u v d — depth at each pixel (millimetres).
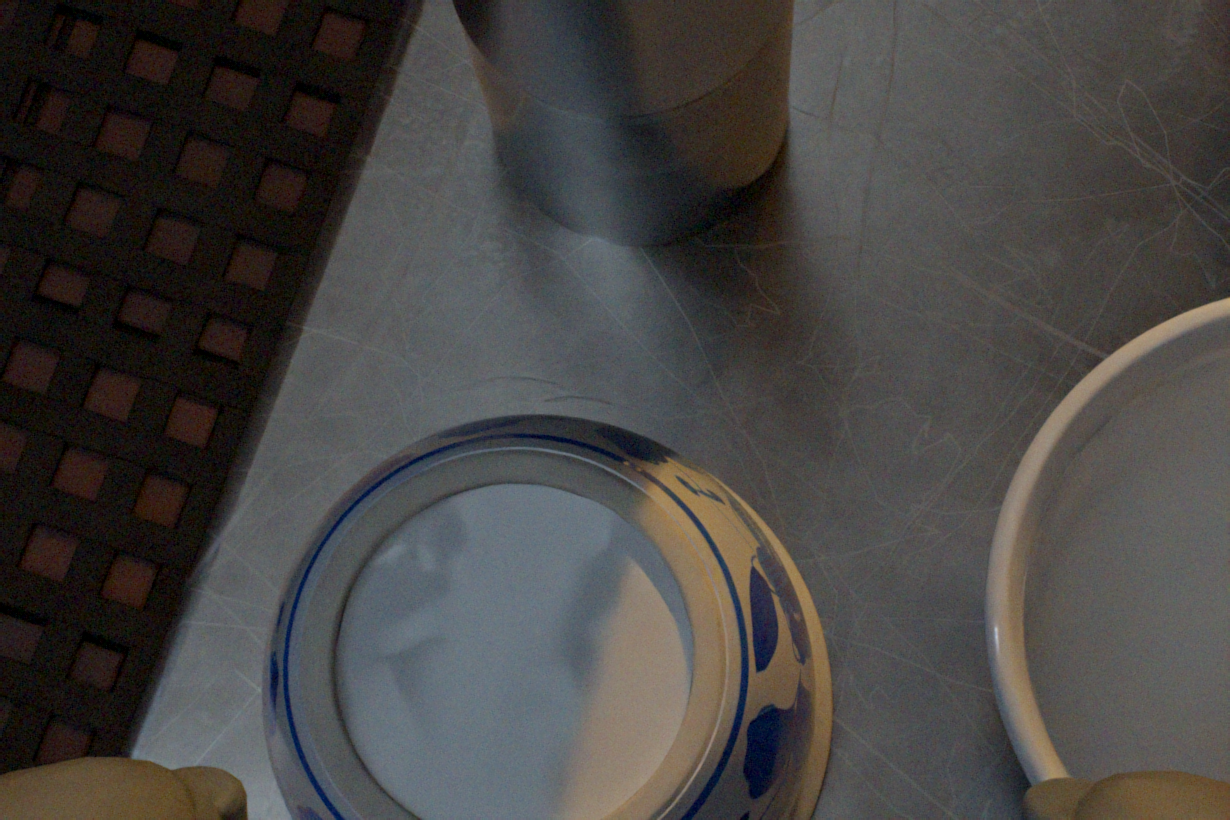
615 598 339
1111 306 418
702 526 343
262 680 363
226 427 1353
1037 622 392
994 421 415
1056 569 394
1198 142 423
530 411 419
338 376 421
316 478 418
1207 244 420
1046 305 419
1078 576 399
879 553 412
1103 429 358
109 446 1352
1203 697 399
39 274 1373
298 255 1369
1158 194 422
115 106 1389
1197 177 422
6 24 1405
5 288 1372
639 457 350
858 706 407
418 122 429
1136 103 425
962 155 424
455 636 339
